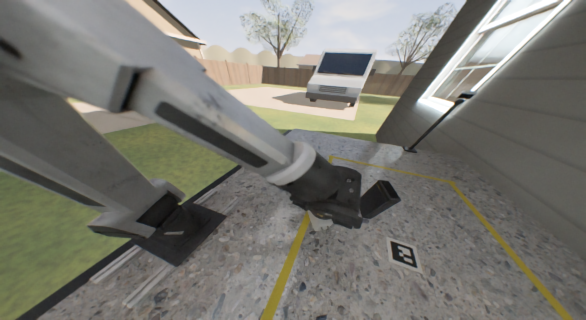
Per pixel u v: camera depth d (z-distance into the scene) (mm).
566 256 324
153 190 198
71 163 110
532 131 575
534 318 233
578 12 593
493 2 1146
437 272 281
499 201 468
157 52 59
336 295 242
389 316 224
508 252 324
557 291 266
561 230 417
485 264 299
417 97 1800
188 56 77
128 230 172
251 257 283
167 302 222
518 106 661
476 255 314
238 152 85
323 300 235
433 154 747
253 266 270
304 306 228
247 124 81
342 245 314
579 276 290
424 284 263
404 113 1999
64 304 214
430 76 1692
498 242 343
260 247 300
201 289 238
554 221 436
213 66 8924
